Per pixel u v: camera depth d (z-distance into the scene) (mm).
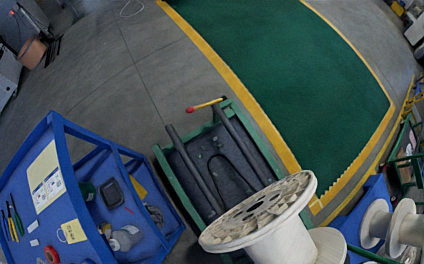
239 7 1431
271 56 1244
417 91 1031
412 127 911
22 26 995
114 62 1280
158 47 1297
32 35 1167
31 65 1321
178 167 914
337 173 995
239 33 1314
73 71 1297
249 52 1253
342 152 1033
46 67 1377
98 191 543
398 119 1095
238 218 480
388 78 1239
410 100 1068
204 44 1282
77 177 575
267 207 414
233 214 563
